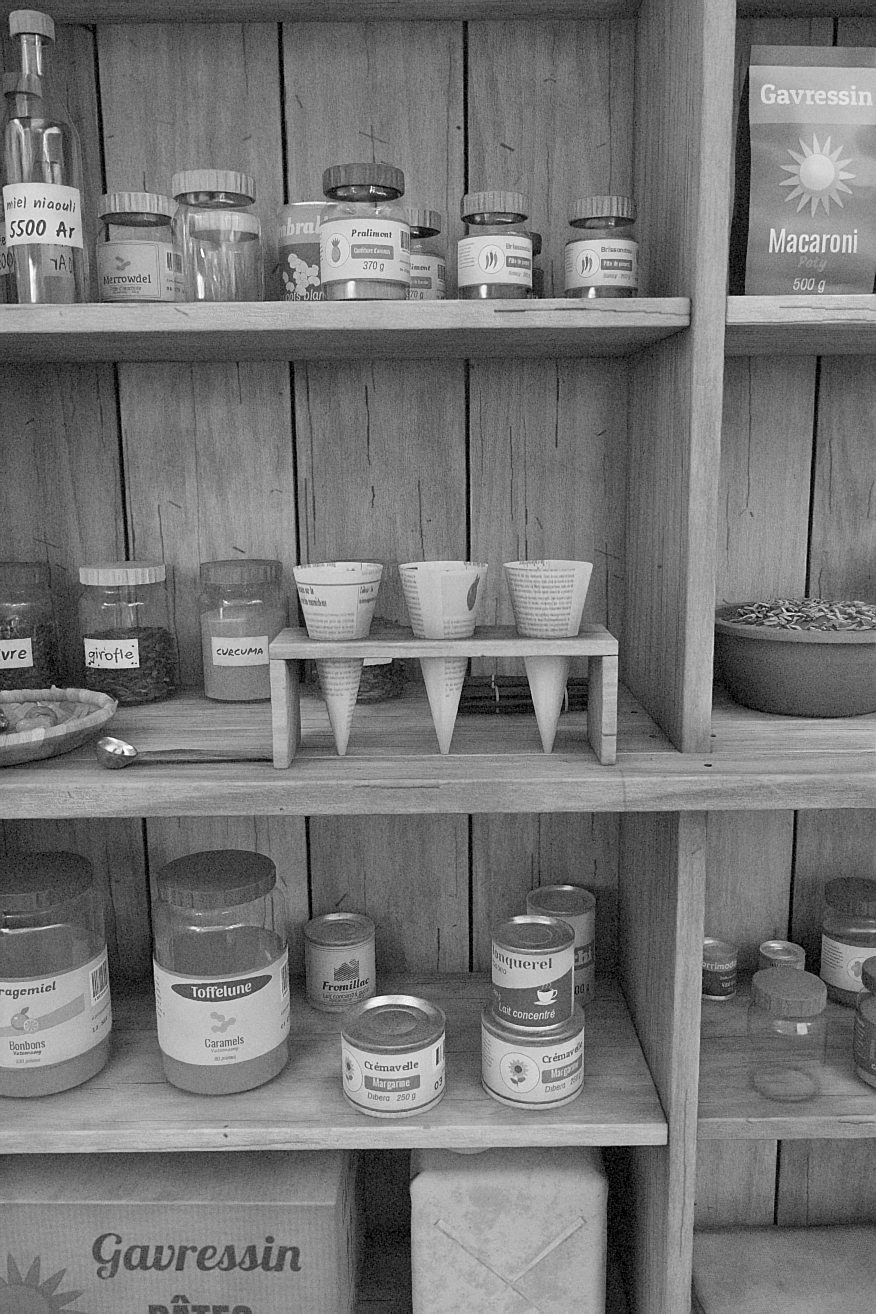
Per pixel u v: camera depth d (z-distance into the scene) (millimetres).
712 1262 1231
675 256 904
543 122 1091
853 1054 1034
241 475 1152
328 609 854
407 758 891
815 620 1009
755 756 886
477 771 853
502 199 859
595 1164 1095
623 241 884
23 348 967
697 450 857
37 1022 996
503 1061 992
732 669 1040
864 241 870
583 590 864
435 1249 1082
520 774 844
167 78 1082
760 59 846
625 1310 1186
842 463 1154
